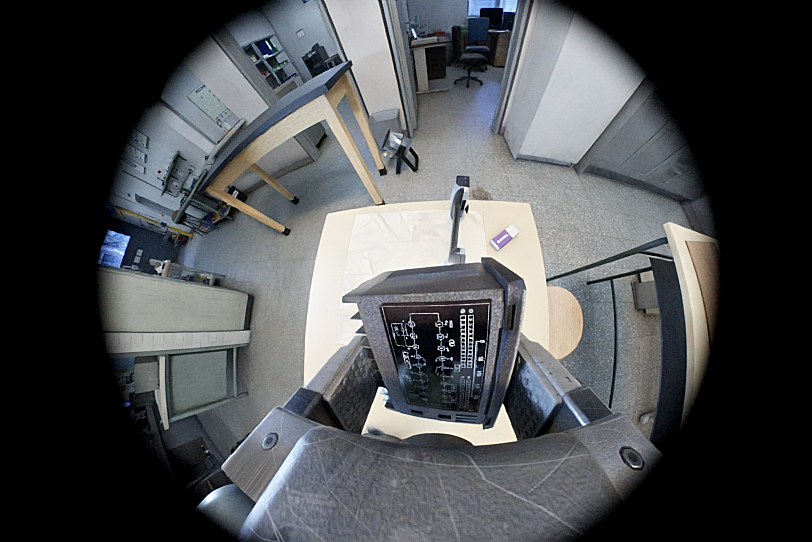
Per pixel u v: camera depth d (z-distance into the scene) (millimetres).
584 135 635
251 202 1974
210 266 1964
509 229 240
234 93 618
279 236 1478
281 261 1370
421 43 1024
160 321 472
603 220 808
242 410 1082
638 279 632
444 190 1158
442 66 1633
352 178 1420
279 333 1177
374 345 66
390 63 703
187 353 662
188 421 1089
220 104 1057
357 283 285
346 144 634
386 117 1183
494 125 1183
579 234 847
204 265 2101
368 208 325
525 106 729
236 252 1712
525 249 237
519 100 769
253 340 1241
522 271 231
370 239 302
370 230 308
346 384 50
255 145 513
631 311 612
